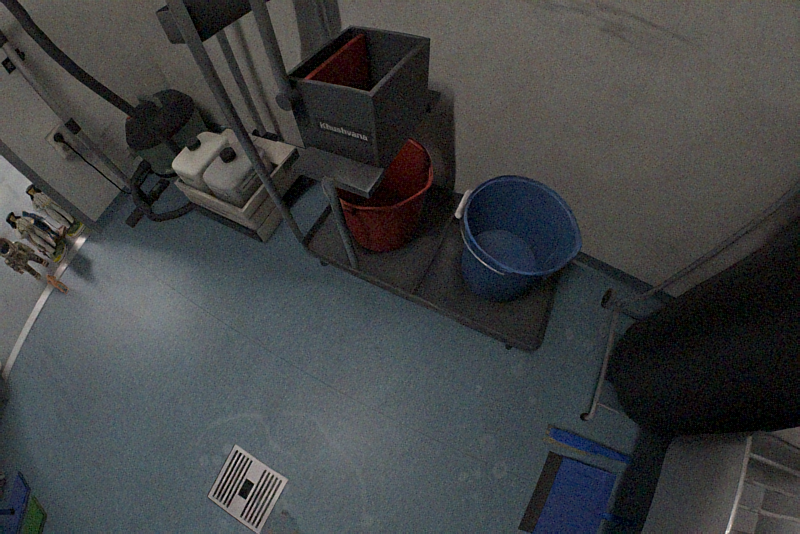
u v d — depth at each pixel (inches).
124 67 36.62
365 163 23.08
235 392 35.14
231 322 38.79
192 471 31.08
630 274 37.62
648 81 18.35
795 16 6.94
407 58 18.92
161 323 38.82
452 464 31.69
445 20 22.27
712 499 12.26
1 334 37.83
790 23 7.64
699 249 27.92
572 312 38.35
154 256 43.37
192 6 13.80
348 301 39.69
